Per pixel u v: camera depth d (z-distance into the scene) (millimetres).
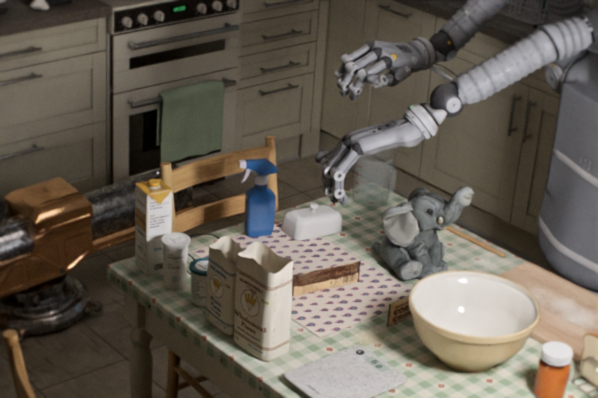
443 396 2569
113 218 4173
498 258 3151
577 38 2803
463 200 2891
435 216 2943
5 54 4228
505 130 4632
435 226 2958
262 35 5033
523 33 4444
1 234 3965
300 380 2562
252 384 2624
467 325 2780
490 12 3214
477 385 2613
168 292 2896
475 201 4838
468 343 2543
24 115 4433
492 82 2794
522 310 2717
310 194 5203
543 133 4489
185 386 3514
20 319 4053
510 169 4651
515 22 4578
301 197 5171
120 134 4701
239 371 2651
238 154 3383
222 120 4922
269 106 5228
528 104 4444
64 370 3895
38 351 3984
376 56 3107
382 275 3026
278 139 5327
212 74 4891
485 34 4526
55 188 4080
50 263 4066
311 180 5332
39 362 3926
